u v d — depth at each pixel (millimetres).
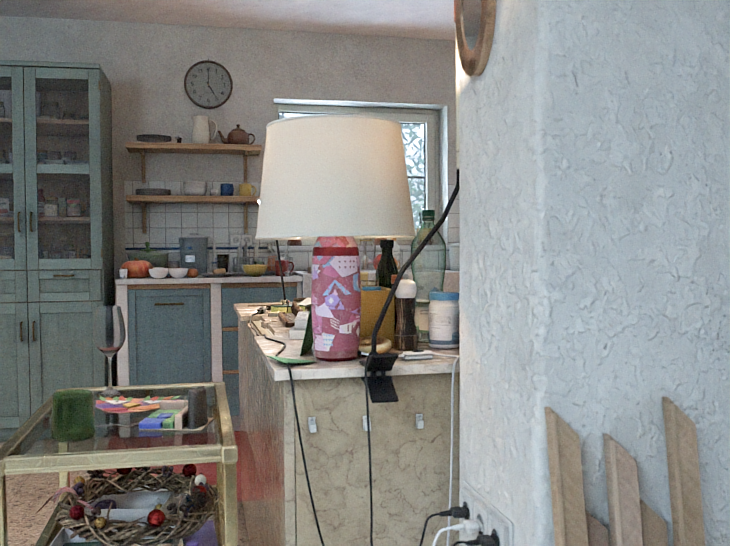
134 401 1826
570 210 1119
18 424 4077
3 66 3992
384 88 5054
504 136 1226
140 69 4698
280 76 4895
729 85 1173
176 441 4118
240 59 4834
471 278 1384
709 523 1195
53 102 4452
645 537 1132
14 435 1487
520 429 1180
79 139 4618
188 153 4779
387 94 5060
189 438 4183
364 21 4707
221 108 4819
